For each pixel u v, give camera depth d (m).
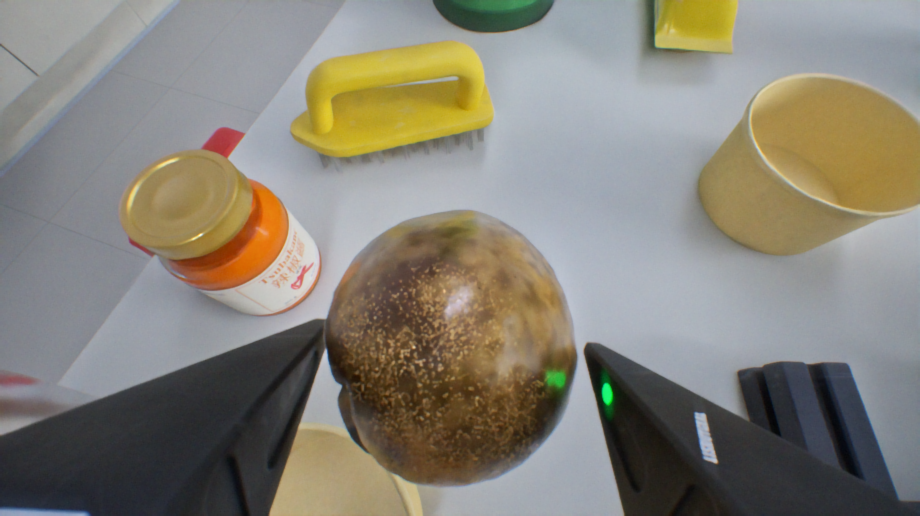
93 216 1.192
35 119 1.299
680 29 0.342
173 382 0.060
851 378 0.215
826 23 0.393
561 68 0.373
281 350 0.075
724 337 0.266
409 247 0.079
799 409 0.209
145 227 0.188
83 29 1.294
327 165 0.325
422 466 0.072
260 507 0.061
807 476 0.054
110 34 1.424
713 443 0.060
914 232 0.296
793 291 0.278
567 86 0.363
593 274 0.286
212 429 0.050
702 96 0.356
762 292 0.279
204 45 1.499
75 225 1.180
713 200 0.294
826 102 0.280
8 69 1.156
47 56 1.230
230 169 0.199
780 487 0.051
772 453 0.059
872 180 0.275
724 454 0.057
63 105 1.358
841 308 0.273
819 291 0.278
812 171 0.310
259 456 0.059
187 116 1.352
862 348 0.261
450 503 0.229
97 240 1.158
